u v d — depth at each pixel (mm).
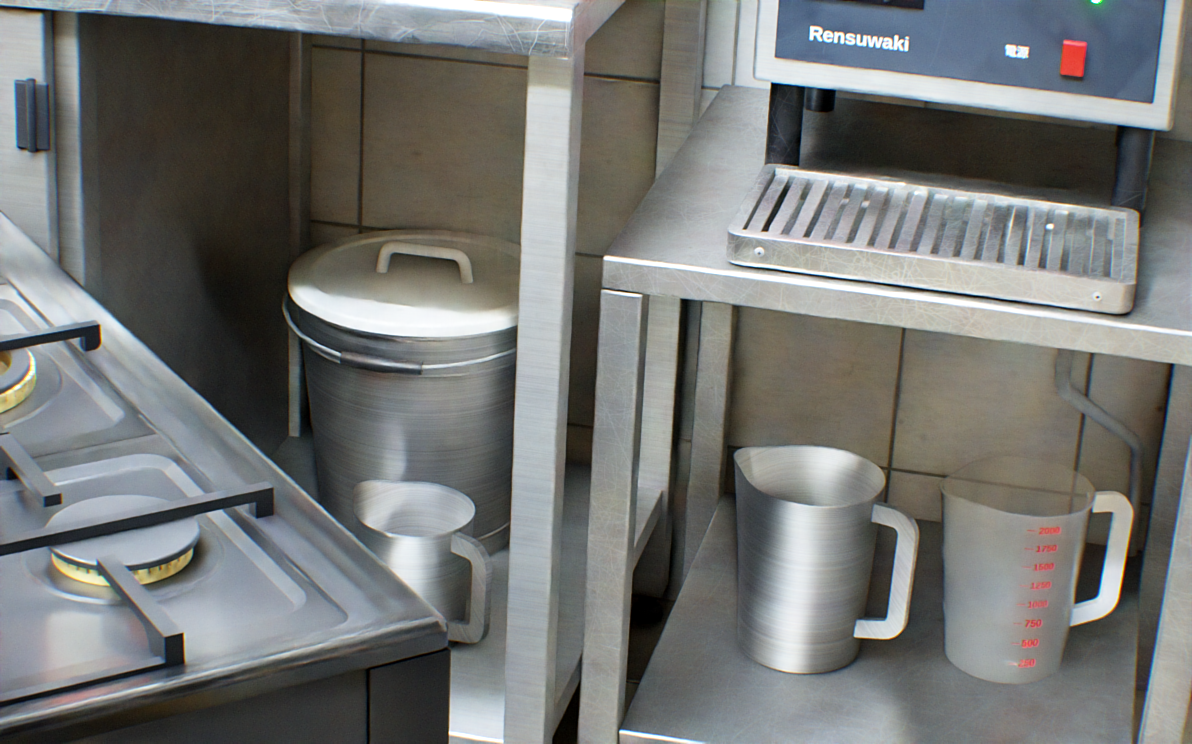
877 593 2422
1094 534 2570
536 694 2079
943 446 2572
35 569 1277
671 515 2641
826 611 2234
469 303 2316
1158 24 2011
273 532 1322
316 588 1270
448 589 2216
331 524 1335
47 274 1673
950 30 2057
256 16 1863
